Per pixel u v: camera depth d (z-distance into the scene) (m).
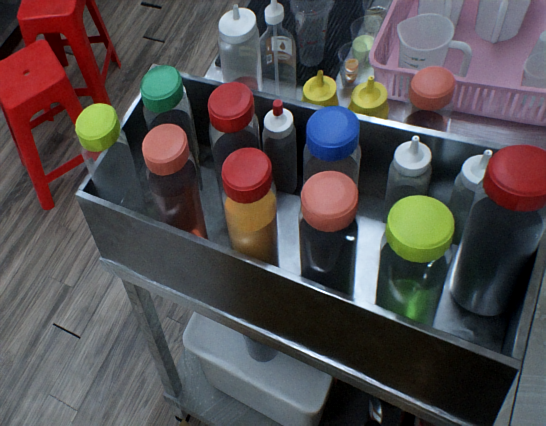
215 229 1.189
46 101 2.236
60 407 2.022
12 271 2.375
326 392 1.448
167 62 2.840
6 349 2.190
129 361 2.054
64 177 2.588
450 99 1.122
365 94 1.121
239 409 1.709
